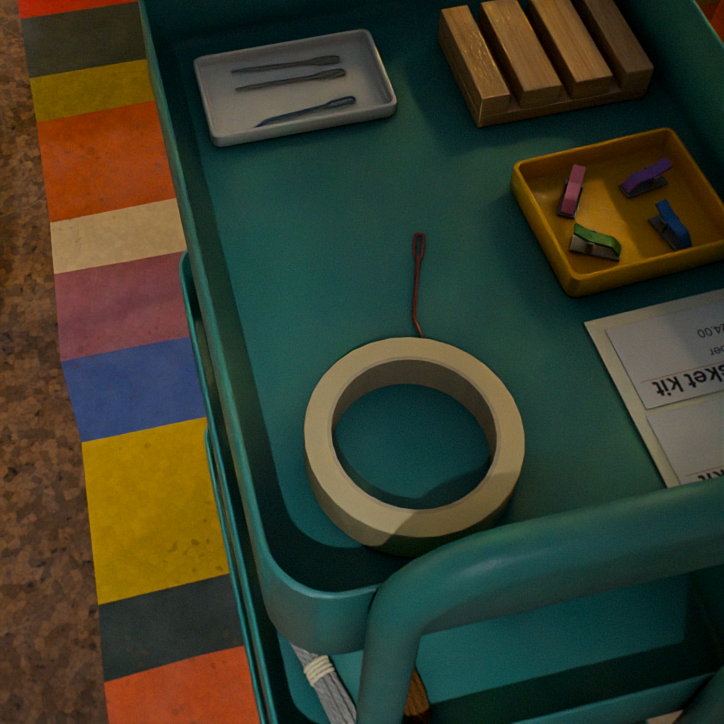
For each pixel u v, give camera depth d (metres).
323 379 0.565
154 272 1.476
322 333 0.611
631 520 0.416
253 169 0.683
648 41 0.722
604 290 0.619
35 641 1.189
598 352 0.600
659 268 0.618
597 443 0.568
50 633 1.193
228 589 1.218
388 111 0.699
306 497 0.553
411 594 0.417
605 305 0.618
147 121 1.641
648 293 0.622
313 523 0.545
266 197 0.670
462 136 0.696
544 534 0.413
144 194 1.557
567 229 0.646
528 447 0.567
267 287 0.630
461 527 0.516
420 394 0.587
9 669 1.172
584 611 0.798
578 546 0.412
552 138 0.693
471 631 0.791
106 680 1.163
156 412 1.351
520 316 0.615
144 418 1.346
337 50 0.739
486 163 0.682
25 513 1.276
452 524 0.517
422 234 0.648
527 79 0.687
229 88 0.720
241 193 0.672
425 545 0.521
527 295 0.623
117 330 1.423
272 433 0.575
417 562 0.423
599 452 0.565
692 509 0.418
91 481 1.298
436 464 0.563
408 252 0.643
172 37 0.743
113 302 1.449
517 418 0.550
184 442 1.326
